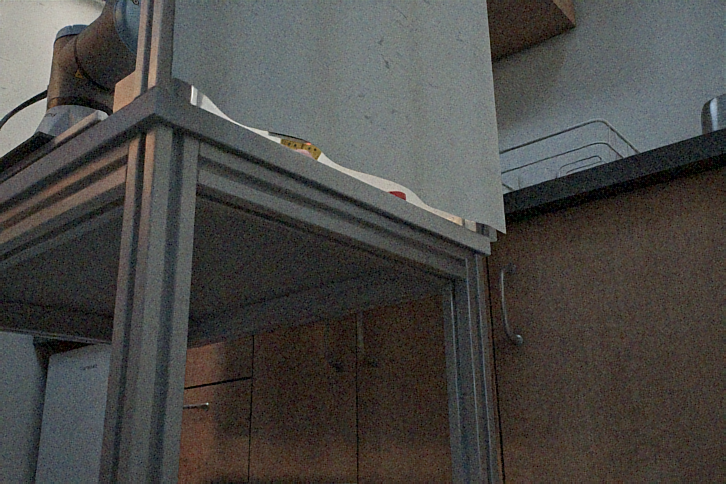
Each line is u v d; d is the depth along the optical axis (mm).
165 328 634
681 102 1701
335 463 1402
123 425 591
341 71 868
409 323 1356
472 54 1120
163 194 651
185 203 668
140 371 596
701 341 1011
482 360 1025
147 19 699
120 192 702
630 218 1117
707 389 993
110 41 862
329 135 819
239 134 727
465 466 984
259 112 747
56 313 1358
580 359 1120
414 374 1323
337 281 1214
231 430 1624
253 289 1254
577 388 1113
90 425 2018
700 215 1049
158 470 595
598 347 1106
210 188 697
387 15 950
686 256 1049
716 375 989
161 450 598
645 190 1111
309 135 773
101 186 709
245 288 1246
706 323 1012
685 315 1033
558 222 1196
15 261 911
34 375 2261
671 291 1053
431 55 1043
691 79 1698
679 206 1072
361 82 886
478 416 981
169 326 631
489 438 992
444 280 1043
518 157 1966
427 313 1333
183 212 664
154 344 611
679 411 1010
